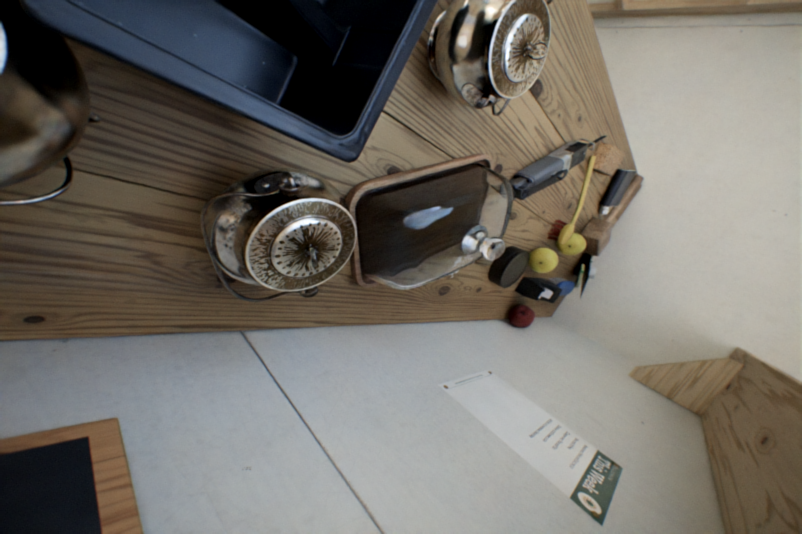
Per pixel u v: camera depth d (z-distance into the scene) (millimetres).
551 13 434
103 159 224
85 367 250
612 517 329
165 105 231
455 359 539
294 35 232
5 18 130
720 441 576
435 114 393
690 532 357
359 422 312
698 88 1114
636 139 1198
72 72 152
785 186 953
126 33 133
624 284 1146
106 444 197
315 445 267
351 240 291
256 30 240
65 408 215
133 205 248
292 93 268
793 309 905
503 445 369
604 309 1169
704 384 802
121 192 240
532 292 824
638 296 1117
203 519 188
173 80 150
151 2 201
